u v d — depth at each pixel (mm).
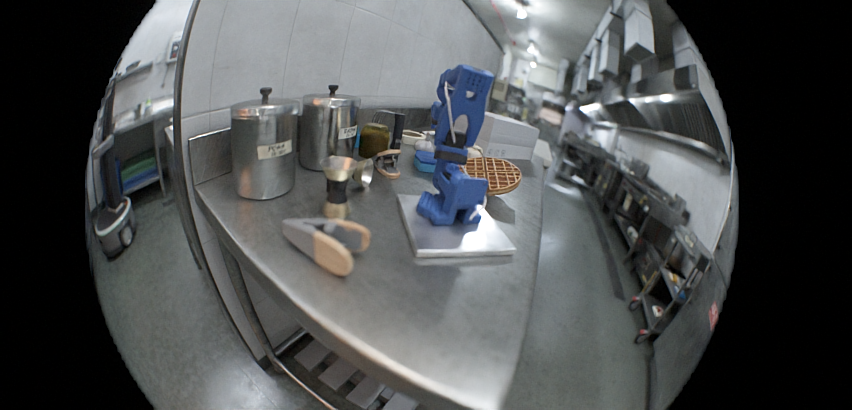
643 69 2308
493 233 399
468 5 1104
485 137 884
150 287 755
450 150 421
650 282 1337
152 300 699
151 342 489
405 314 245
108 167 576
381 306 249
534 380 912
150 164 1328
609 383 787
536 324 1272
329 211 376
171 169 667
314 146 491
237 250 280
